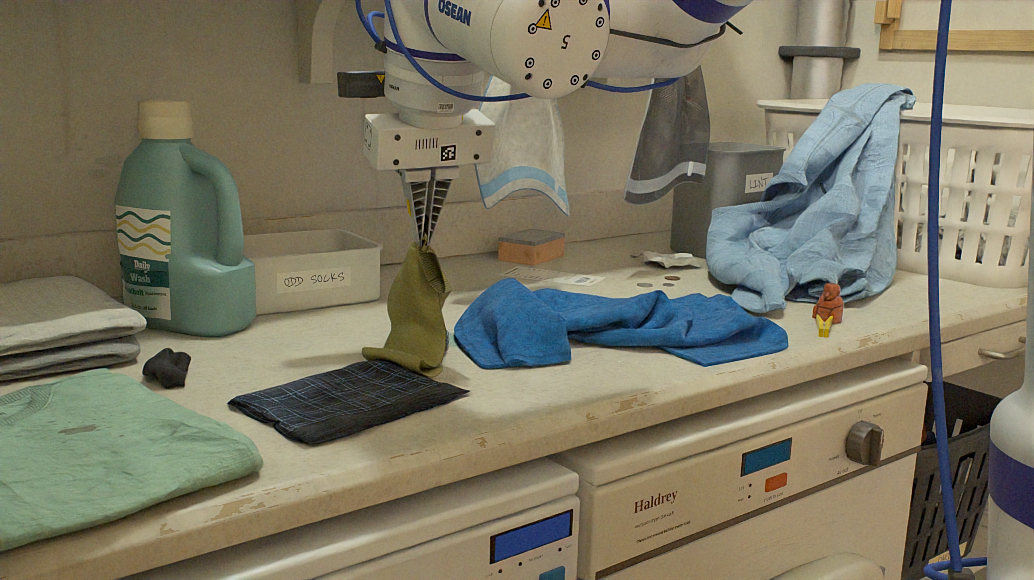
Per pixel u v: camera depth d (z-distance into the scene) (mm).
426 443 870
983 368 1943
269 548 793
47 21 1229
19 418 871
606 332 1166
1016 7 1814
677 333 1150
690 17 837
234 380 1017
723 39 1980
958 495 1561
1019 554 446
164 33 1317
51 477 746
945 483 457
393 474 833
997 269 1538
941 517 1549
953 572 456
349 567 815
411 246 1063
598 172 1844
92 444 811
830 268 1397
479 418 933
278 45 1416
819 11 2007
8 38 1206
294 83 1443
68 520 676
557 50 786
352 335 1188
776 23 2069
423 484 854
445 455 867
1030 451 434
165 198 1139
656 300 1196
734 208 1551
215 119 1382
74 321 1046
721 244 1534
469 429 905
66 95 1259
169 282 1153
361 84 1027
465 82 936
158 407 884
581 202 1805
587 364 1105
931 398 1757
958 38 1887
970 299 1467
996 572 467
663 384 1045
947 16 450
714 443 1073
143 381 1006
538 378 1052
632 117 1869
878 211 1502
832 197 1482
